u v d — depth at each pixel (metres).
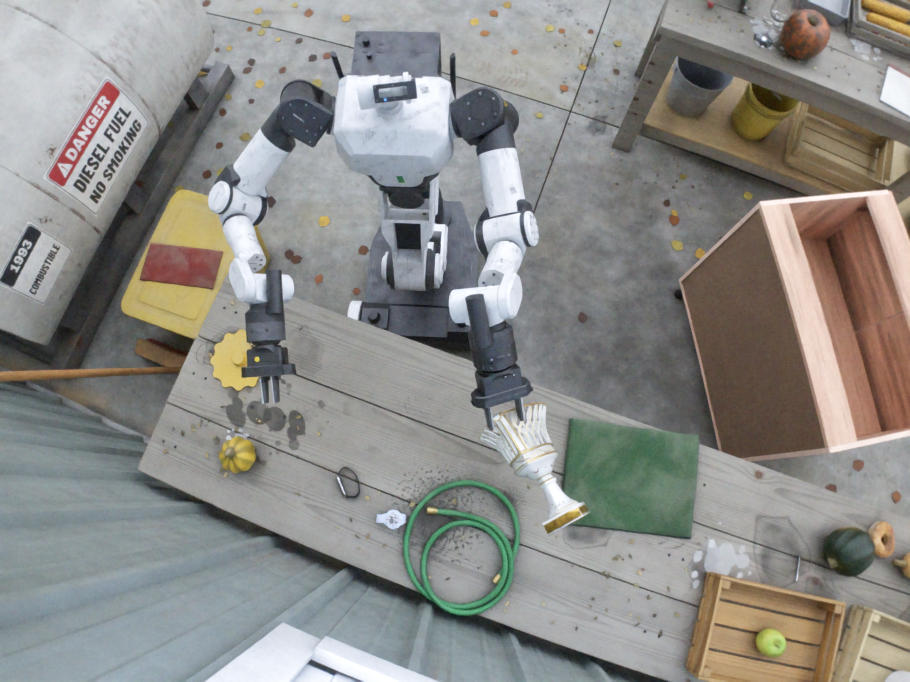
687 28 1.867
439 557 1.442
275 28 2.906
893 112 1.787
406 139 1.231
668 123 2.498
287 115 1.220
